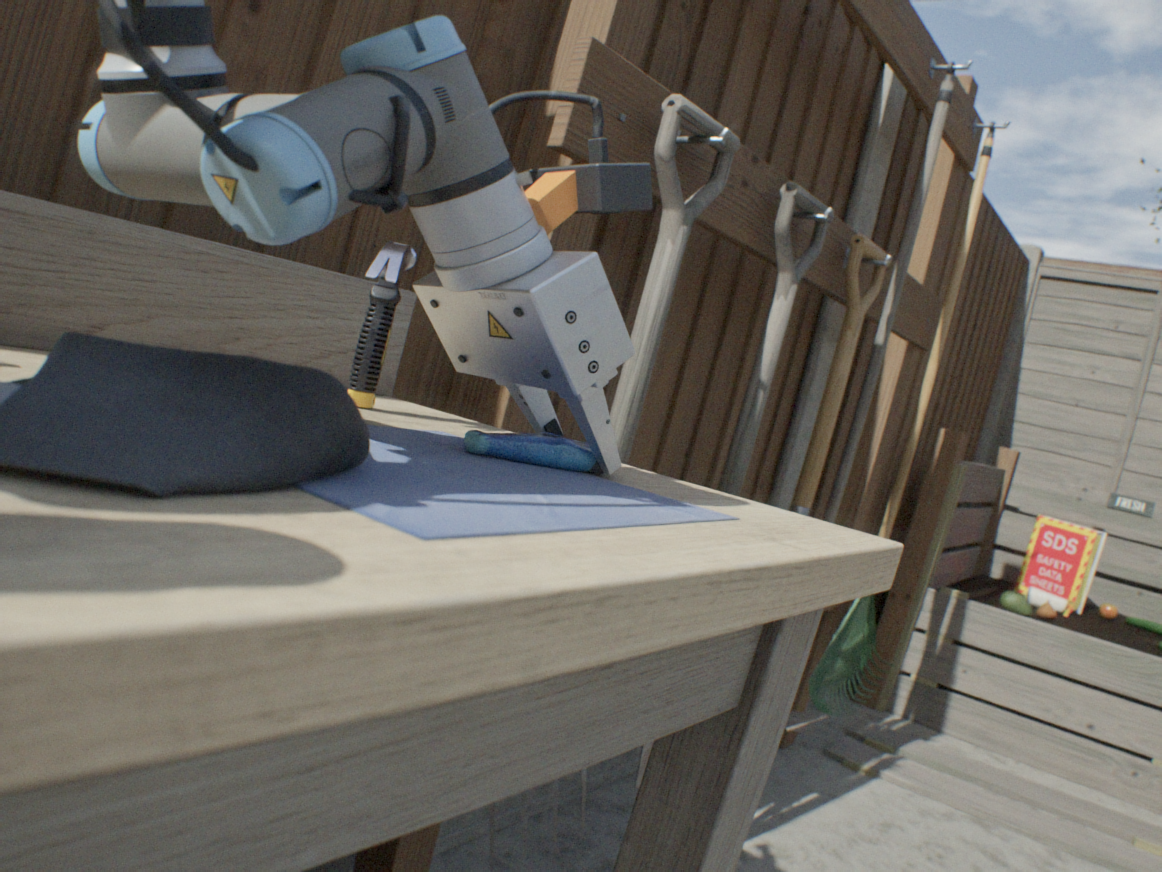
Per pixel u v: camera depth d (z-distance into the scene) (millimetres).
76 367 299
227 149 324
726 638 466
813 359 1833
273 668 183
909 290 1777
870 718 2346
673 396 1469
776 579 390
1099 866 1633
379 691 210
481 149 431
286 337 748
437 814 309
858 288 1426
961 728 2295
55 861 193
